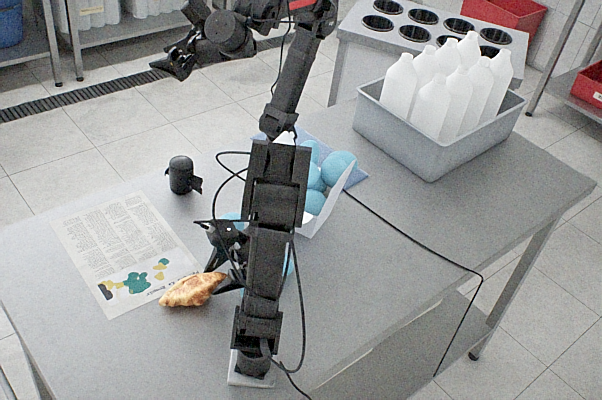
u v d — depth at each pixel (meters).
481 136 1.558
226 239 1.044
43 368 1.006
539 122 3.466
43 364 1.011
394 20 2.193
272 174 0.841
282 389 1.034
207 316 1.127
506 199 1.508
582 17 3.616
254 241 0.840
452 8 4.308
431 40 2.107
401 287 1.243
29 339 1.043
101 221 1.273
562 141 3.345
